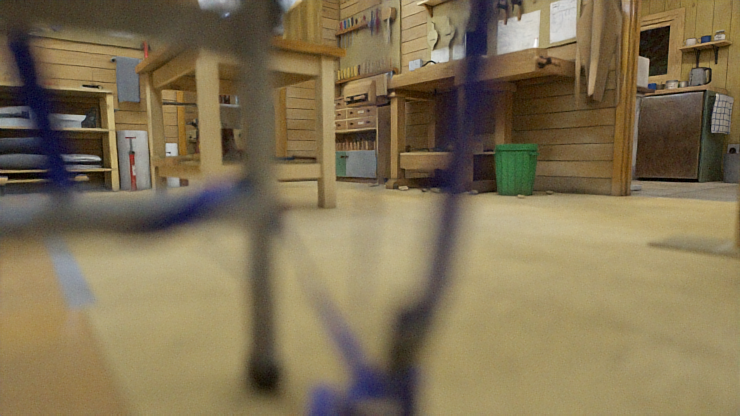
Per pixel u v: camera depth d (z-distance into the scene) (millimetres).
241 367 571
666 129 4479
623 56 2856
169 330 696
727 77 4551
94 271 1067
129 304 822
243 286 932
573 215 2009
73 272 1057
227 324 719
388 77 4626
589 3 2899
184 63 2160
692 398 490
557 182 3289
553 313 758
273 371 499
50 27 314
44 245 328
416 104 4367
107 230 350
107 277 1011
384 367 306
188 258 1198
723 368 558
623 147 2910
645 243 1357
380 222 1837
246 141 430
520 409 471
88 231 342
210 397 499
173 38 362
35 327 712
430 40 4084
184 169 2295
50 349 629
